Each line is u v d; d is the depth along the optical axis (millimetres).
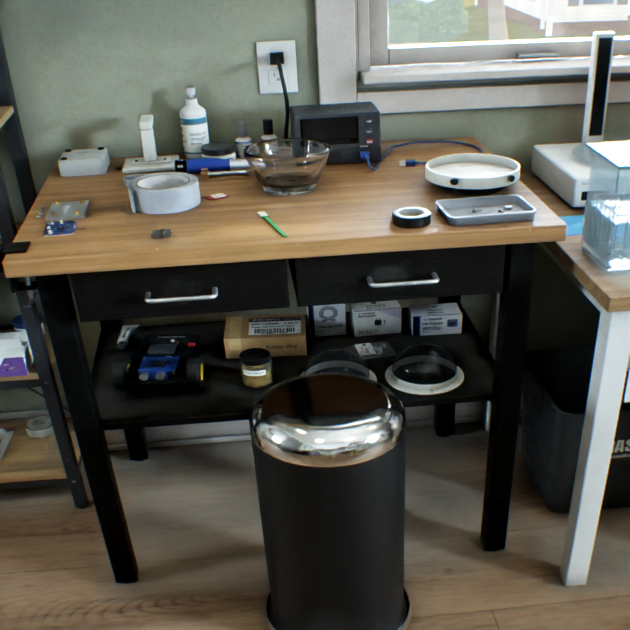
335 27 1670
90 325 1996
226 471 2078
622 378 1422
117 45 1664
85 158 1653
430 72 1708
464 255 1373
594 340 2154
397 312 1809
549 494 1882
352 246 1332
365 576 1456
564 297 2077
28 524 1922
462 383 1651
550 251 1618
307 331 1862
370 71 1736
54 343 1421
